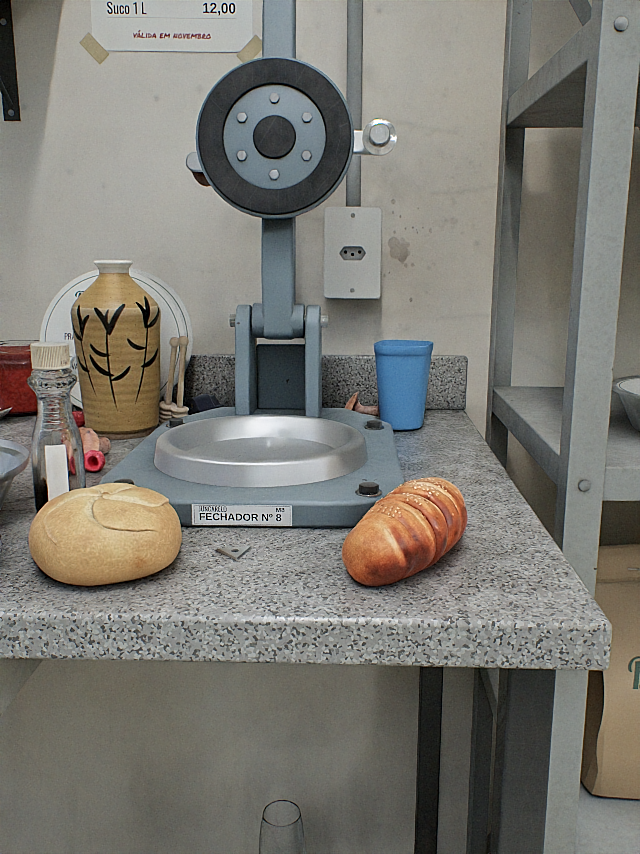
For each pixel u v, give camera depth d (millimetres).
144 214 1075
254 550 548
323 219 1068
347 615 452
